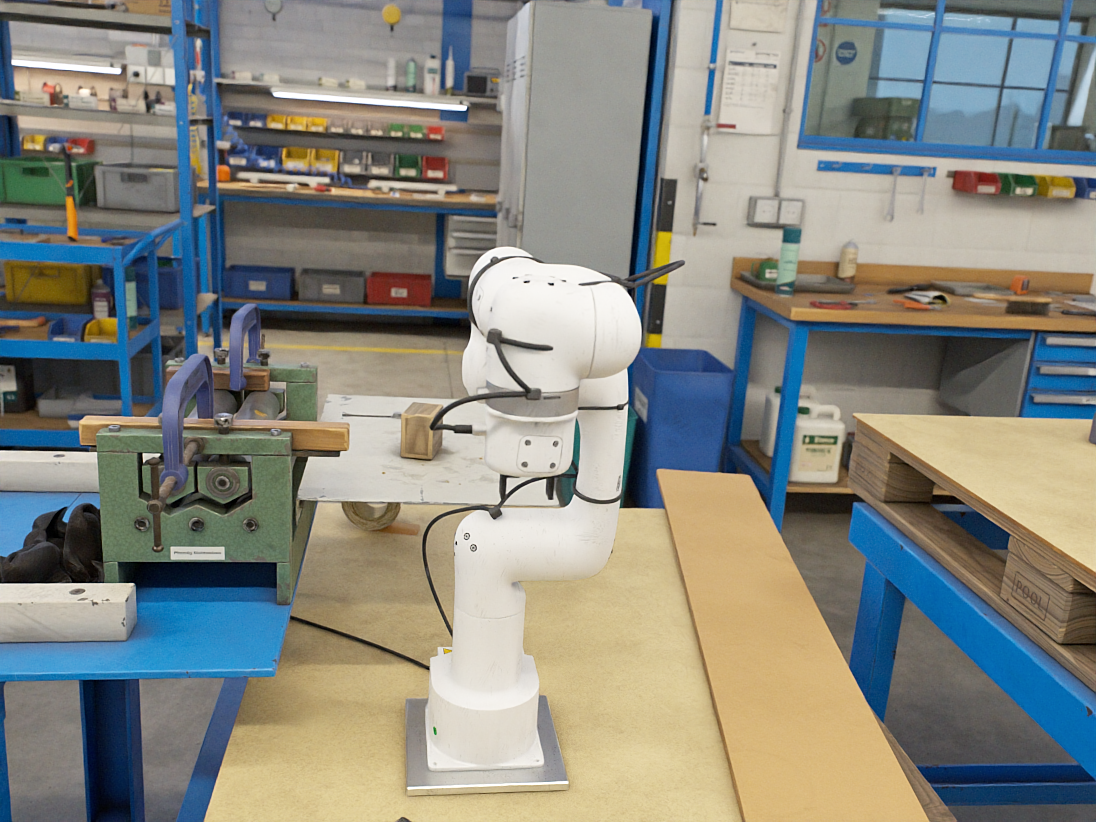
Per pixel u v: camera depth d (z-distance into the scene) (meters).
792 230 3.511
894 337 4.146
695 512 1.937
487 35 6.532
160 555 1.190
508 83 4.441
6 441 3.573
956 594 1.575
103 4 3.876
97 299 3.820
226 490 1.178
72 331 3.687
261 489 1.182
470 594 1.100
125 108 4.320
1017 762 2.421
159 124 3.930
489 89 6.438
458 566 1.105
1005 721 2.590
